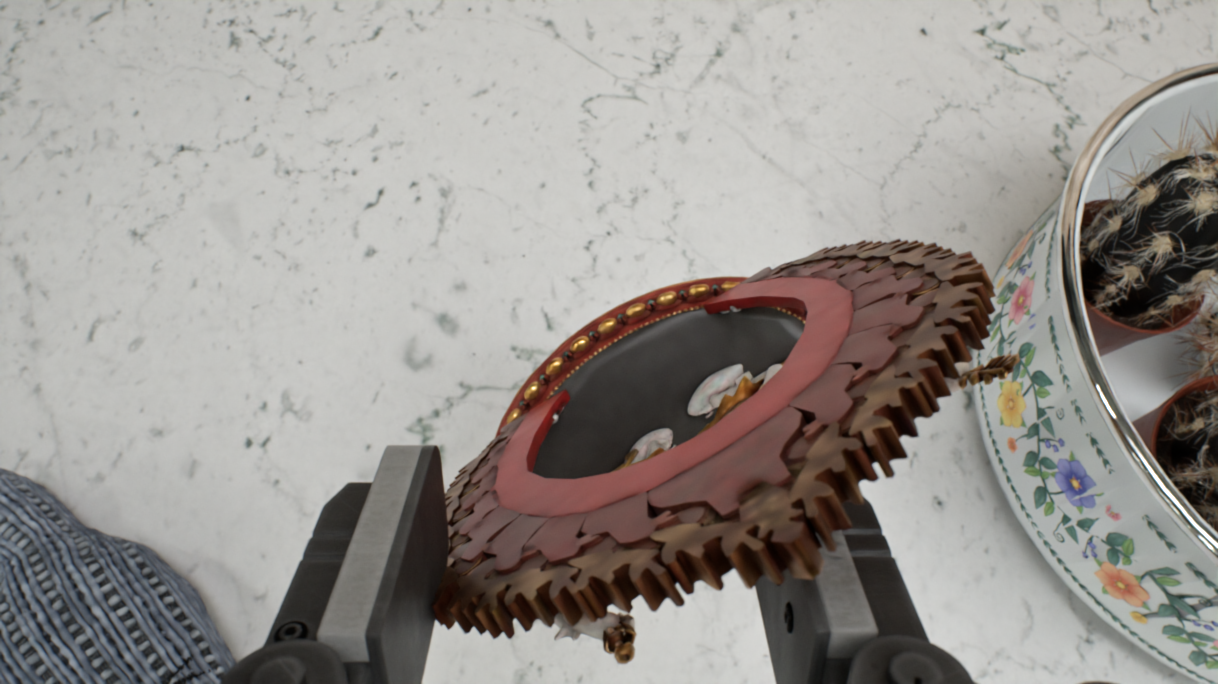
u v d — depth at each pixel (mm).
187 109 360
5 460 291
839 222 365
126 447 297
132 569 254
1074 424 260
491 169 360
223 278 328
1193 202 259
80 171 342
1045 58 418
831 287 157
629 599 95
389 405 312
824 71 401
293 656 87
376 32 387
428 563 116
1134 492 245
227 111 361
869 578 104
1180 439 277
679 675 281
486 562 124
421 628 112
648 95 385
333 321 324
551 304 335
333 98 369
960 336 104
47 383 304
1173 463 282
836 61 404
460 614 113
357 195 349
